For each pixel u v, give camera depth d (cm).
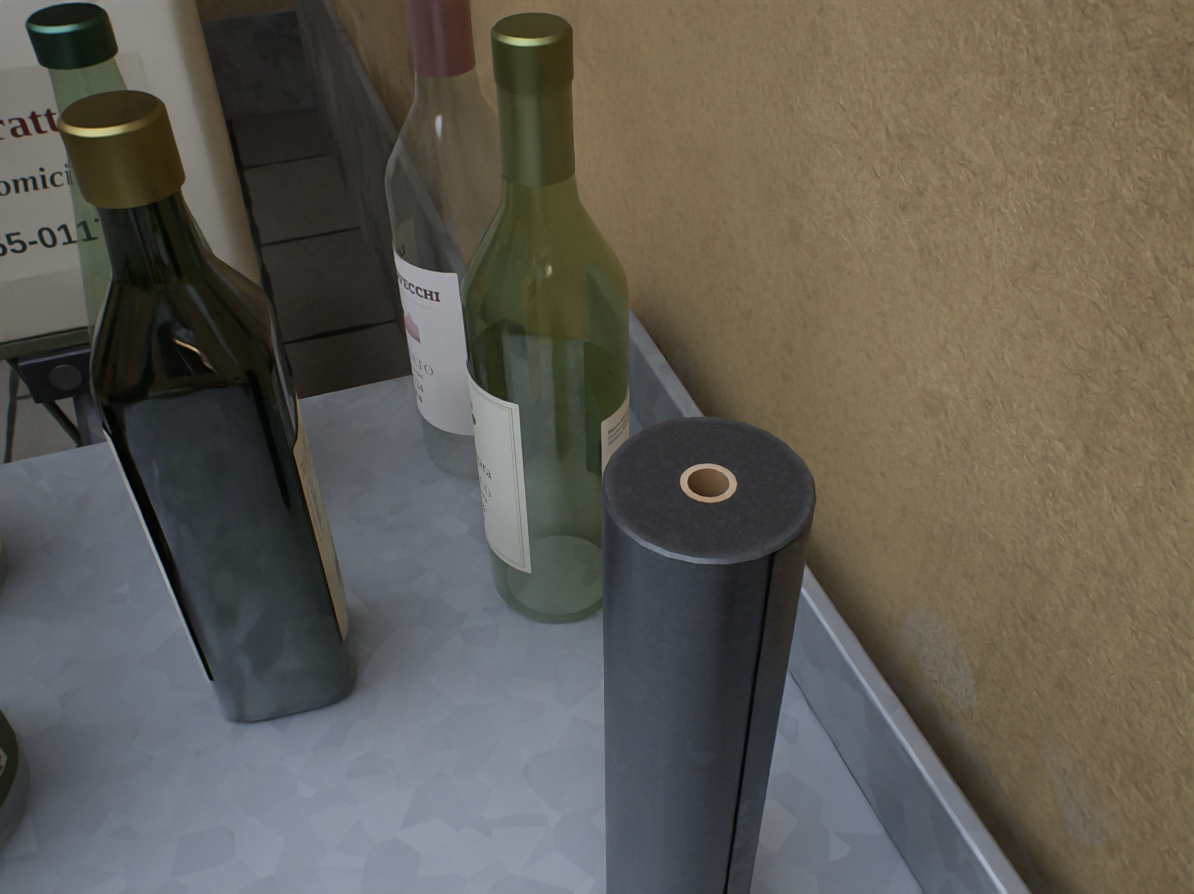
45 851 47.6
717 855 38.0
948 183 39.5
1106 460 34.9
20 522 63.3
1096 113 31.9
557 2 78.6
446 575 59.6
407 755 51.0
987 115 36.6
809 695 52.4
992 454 40.8
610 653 33.3
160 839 48.0
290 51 300.6
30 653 56.0
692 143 61.1
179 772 50.5
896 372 45.9
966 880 41.7
